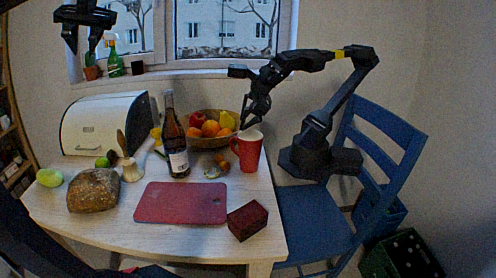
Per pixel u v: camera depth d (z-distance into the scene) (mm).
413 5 662
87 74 734
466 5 386
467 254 409
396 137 516
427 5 648
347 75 848
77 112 581
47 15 510
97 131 569
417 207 849
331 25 734
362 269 857
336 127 979
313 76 843
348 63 820
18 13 408
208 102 864
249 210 389
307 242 654
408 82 878
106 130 574
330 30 745
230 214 377
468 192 508
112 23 278
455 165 612
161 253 322
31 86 666
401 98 924
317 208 812
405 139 473
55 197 375
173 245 344
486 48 357
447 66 630
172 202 444
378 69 839
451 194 615
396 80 870
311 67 443
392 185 495
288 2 778
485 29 327
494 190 353
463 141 568
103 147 578
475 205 449
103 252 862
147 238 348
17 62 561
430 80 768
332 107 568
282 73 441
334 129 984
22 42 517
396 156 1087
